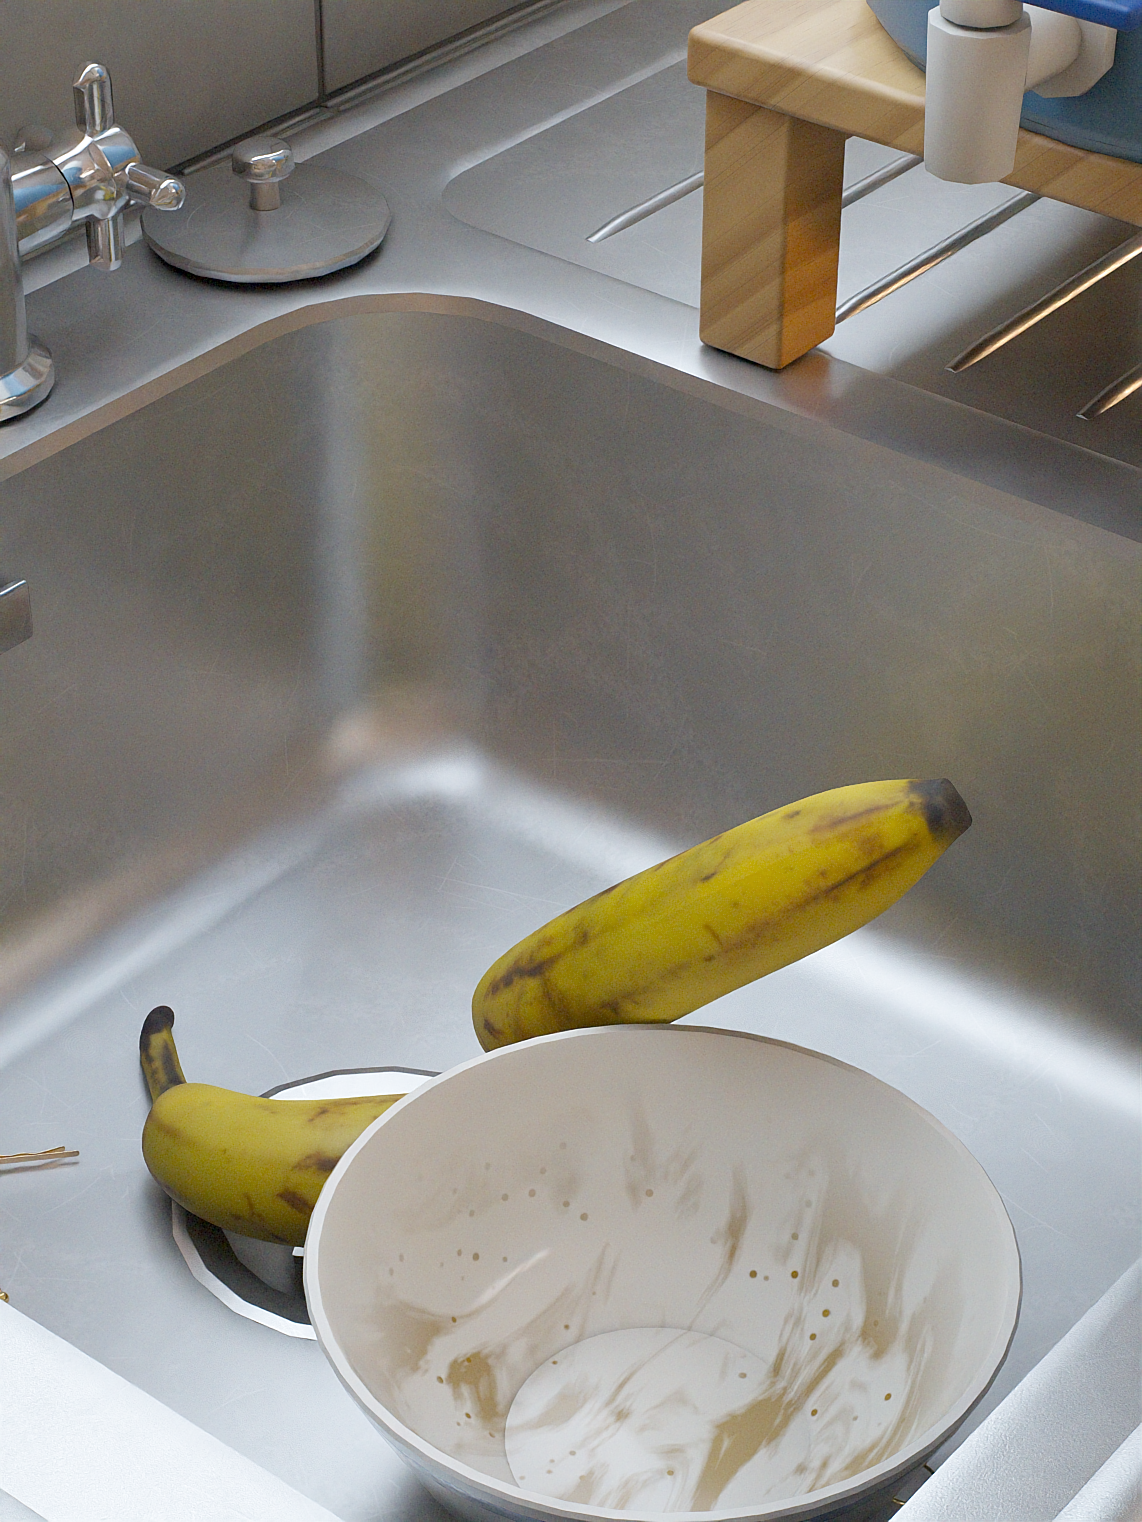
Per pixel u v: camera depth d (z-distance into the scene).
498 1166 0.788
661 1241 0.799
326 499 0.954
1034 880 0.881
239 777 0.958
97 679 0.904
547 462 0.936
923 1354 0.751
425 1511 0.753
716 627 0.919
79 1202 0.838
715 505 0.902
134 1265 0.820
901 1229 0.770
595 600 0.945
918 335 0.913
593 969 0.793
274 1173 0.803
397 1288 0.761
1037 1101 0.869
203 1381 0.787
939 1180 0.761
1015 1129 0.860
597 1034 0.792
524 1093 0.789
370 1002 0.905
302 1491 0.758
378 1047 0.889
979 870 0.892
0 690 0.875
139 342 0.904
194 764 0.946
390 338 0.936
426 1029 0.895
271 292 0.929
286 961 0.918
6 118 0.935
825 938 0.766
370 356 0.938
